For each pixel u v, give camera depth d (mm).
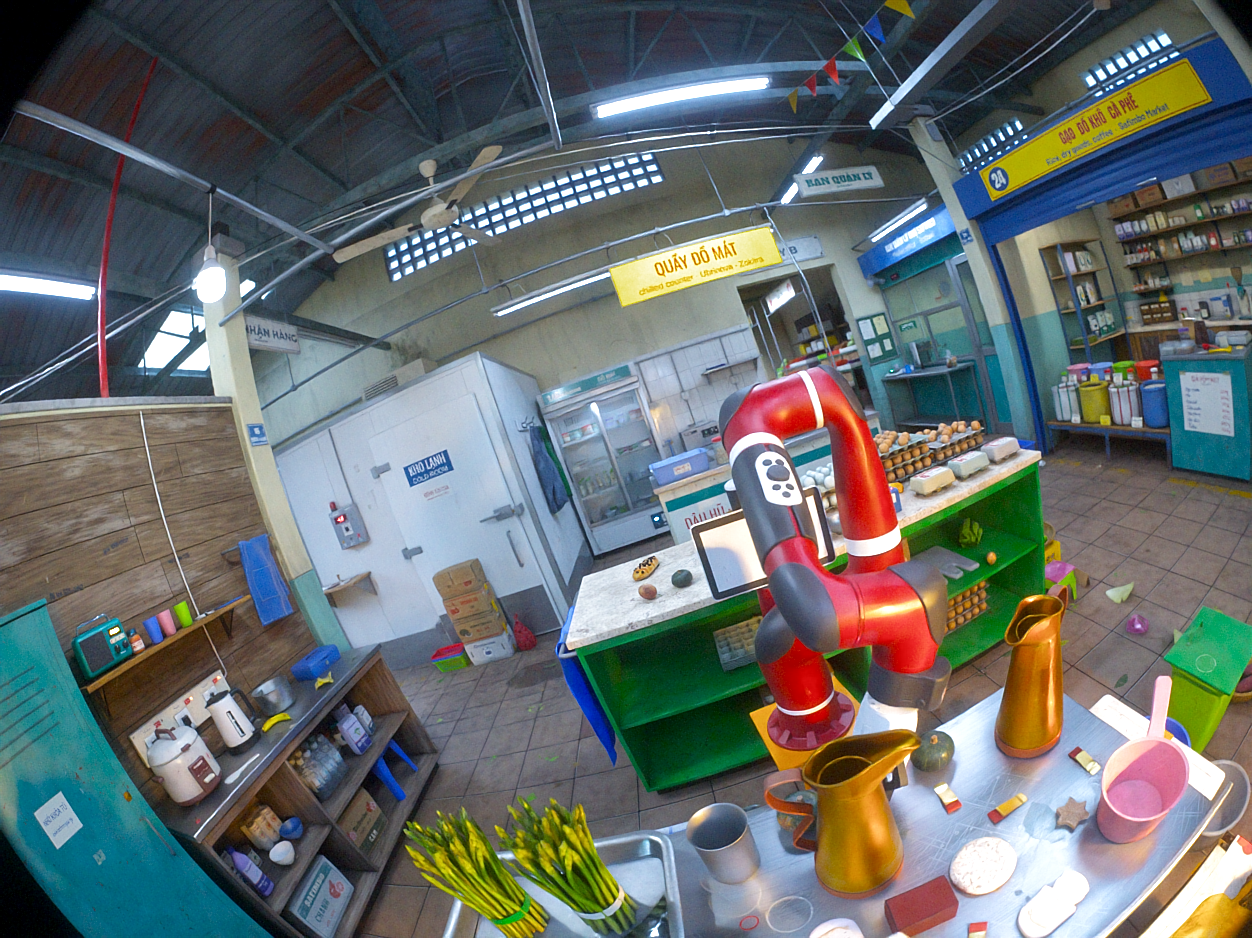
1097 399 2519
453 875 382
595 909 404
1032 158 1929
